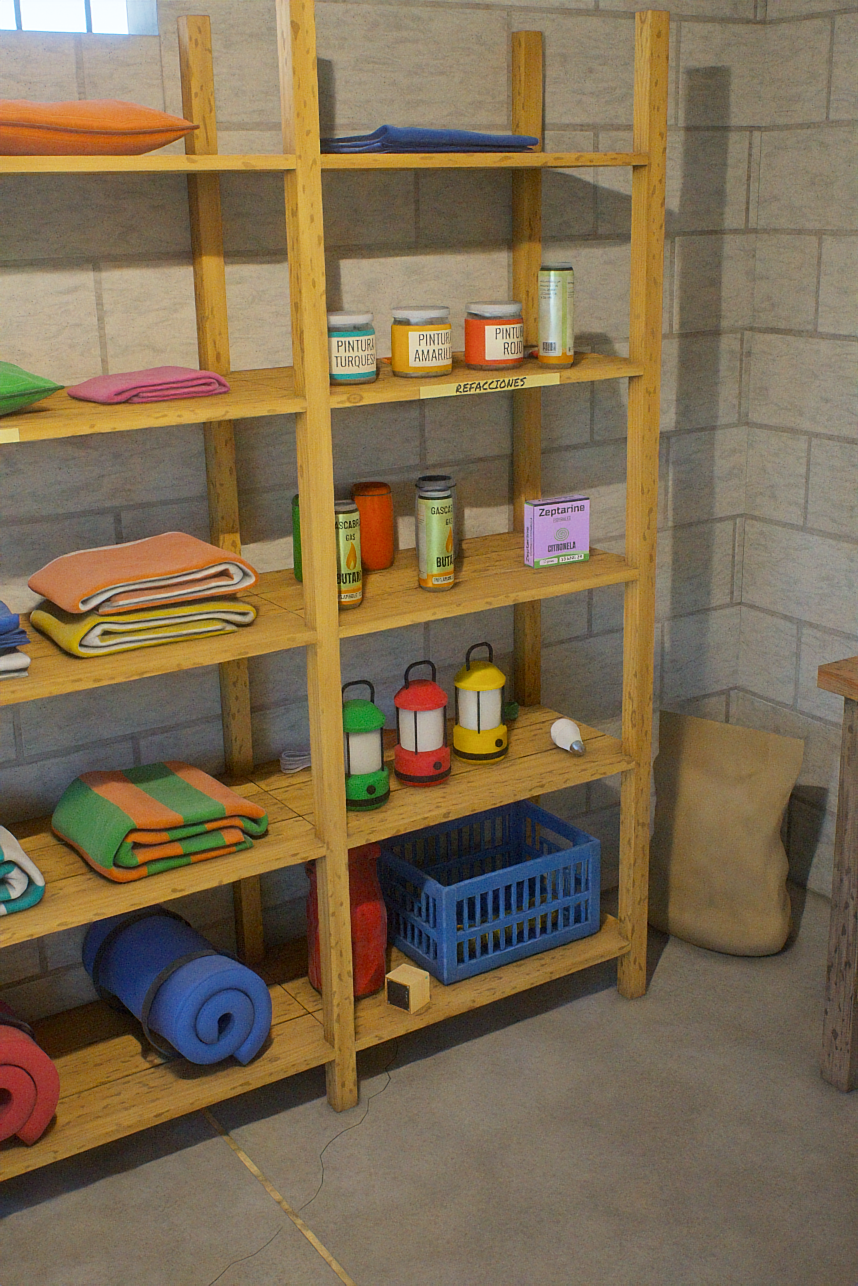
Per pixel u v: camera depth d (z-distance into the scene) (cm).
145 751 290.5
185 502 282.8
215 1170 266.8
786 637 359.3
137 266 266.8
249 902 305.9
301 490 250.3
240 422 284.9
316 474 247.4
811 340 336.3
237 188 273.6
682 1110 281.4
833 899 279.2
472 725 300.1
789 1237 247.1
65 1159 270.6
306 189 234.4
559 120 308.3
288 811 280.8
